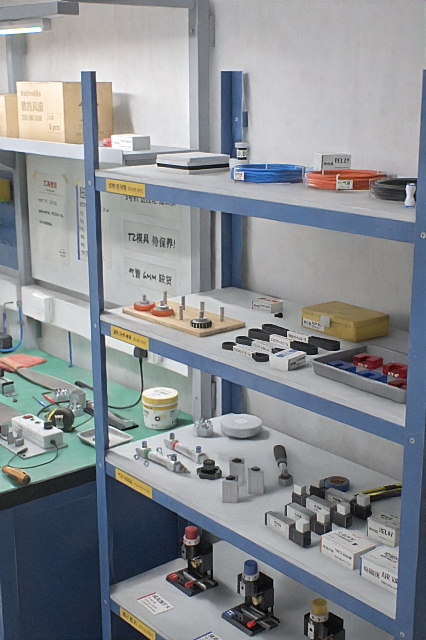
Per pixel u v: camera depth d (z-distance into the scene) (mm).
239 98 2398
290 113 2300
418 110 2007
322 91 2208
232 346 1952
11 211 3402
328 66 2181
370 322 2023
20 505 2374
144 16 2681
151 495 2199
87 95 2122
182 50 2576
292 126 2302
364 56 2095
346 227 1590
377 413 1607
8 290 3449
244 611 2268
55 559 2526
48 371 3196
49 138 2683
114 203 2895
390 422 1587
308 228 2318
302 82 2253
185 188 1911
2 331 3712
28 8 2255
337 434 2360
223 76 2388
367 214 1551
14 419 2632
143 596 2418
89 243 2219
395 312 2149
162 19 2621
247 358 1902
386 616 1671
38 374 3107
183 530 2773
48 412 2811
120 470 2288
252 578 2264
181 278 2695
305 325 2118
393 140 2072
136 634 2768
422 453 1540
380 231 1535
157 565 2769
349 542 1829
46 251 3267
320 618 2092
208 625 2292
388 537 1888
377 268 2168
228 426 2443
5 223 3438
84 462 2450
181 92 2610
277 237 2409
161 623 2301
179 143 2654
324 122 2220
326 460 2307
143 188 2021
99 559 2624
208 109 2495
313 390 1719
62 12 2169
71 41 2991
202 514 2055
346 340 2023
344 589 1744
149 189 2005
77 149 2503
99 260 2255
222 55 2455
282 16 2267
